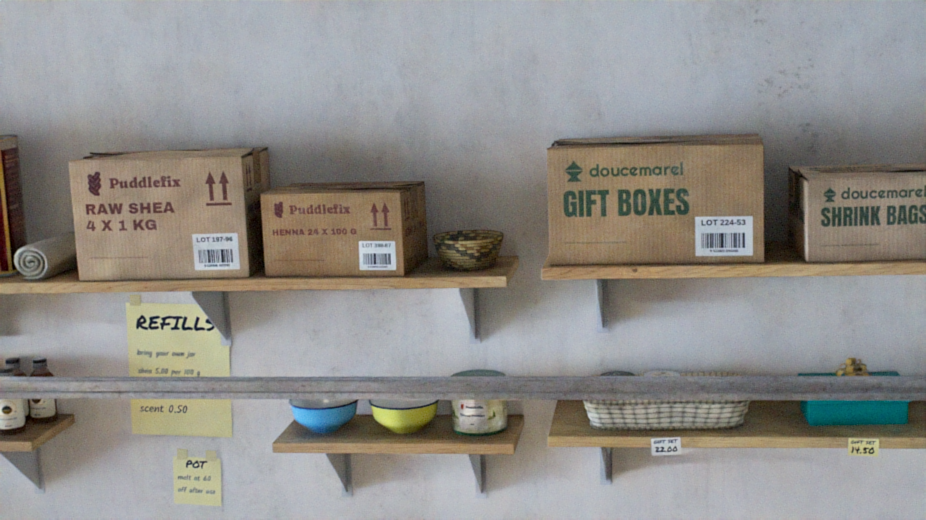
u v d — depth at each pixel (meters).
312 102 2.496
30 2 2.539
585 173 2.212
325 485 2.625
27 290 2.405
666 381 1.330
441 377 1.378
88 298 2.627
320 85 2.488
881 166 2.305
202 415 2.633
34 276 2.420
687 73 2.391
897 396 1.298
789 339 2.448
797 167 2.338
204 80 2.518
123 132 2.558
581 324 2.497
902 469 2.460
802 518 2.502
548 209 2.234
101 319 2.631
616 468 2.536
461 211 2.492
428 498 2.600
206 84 2.519
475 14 2.426
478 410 2.401
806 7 2.343
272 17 2.479
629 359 2.496
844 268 2.155
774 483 2.498
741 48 2.370
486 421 2.406
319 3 2.462
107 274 2.387
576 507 2.561
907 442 2.210
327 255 2.337
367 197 2.301
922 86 2.338
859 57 2.345
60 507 2.715
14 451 2.499
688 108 2.401
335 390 1.387
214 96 2.520
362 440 2.414
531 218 2.476
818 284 2.423
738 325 2.456
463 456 2.575
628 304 2.478
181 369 2.622
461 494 2.589
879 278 2.406
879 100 2.353
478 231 2.439
